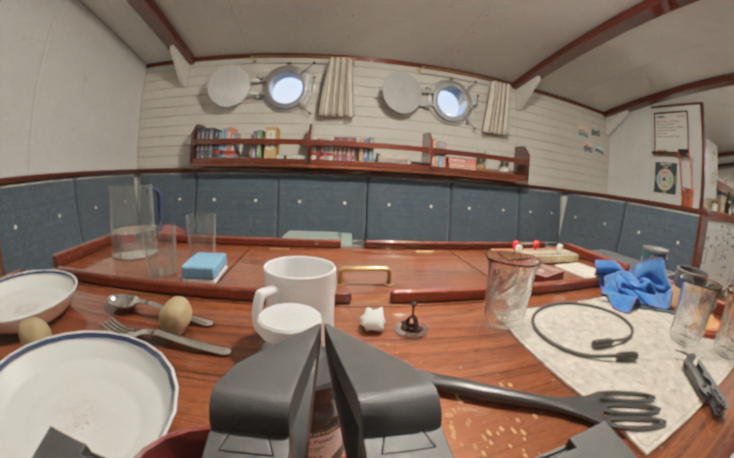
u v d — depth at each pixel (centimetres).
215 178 191.7
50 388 13.9
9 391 9.1
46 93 79.1
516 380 27.4
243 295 43.3
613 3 95.2
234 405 5.6
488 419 22.0
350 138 195.9
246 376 6.7
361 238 209.8
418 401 6.4
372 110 207.7
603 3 98.7
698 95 140.8
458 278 60.8
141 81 170.7
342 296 45.7
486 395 24.0
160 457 8.2
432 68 197.7
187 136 189.4
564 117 232.1
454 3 132.6
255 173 196.4
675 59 114.8
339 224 207.0
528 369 29.1
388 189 211.2
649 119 189.8
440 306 46.9
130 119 167.1
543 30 141.3
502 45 168.3
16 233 65.9
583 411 19.8
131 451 12.8
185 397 21.2
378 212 210.8
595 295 50.0
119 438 13.5
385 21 155.8
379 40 177.6
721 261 168.5
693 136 144.2
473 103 217.7
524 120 226.5
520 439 19.1
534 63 183.3
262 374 7.0
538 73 187.7
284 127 200.3
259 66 189.6
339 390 10.2
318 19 153.1
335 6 140.9
